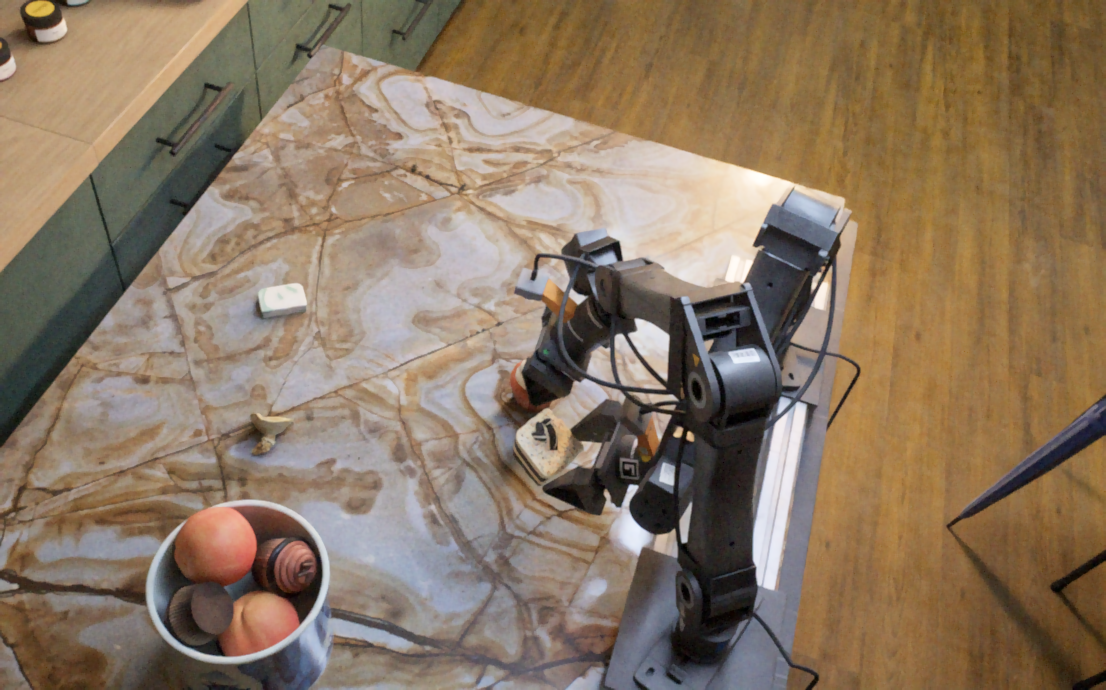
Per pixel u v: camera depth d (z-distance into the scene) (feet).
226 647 3.506
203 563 3.467
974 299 9.156
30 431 4.418
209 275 5.087
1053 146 10.745
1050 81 11.511
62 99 5.030
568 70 10.567
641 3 11.513
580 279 4.243
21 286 4.755
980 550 7.503
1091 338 9.022
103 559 4.095
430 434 4.655
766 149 10.143
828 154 10.210
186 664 3.457
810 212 3.816
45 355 5.117
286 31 6.705
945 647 6.980
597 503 4.168
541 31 10.943
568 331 4.332
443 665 3.990
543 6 11.243
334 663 3.943
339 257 5.267
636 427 3.908
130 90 5.132
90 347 4.730
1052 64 11.736
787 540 4.541
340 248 5.307
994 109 11.039
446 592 4.182
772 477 4.571
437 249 5.386
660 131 10.121
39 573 4.027
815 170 10.028
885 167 10.189
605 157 6.014
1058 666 6.991
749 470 3.492
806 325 5.152
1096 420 6.332
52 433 4.424
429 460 4.568
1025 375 8.650
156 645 3.904
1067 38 12.131
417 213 5.536
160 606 3.565
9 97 4.993
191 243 5.206
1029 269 9.494
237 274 5.113
